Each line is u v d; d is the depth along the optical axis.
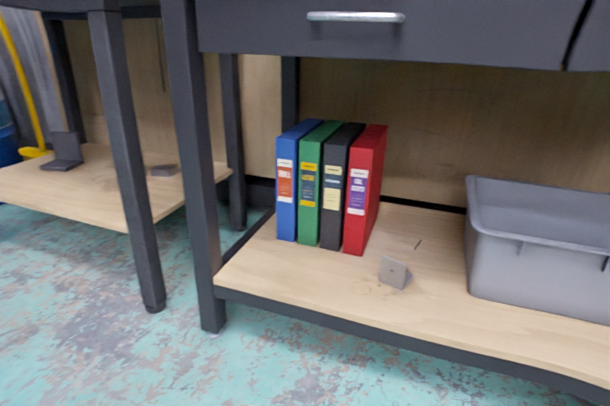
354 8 0.548
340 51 0.579
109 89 0.783
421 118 1.183
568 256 0.701
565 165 1.089
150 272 0.980
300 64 1.250
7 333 0.956
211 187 0.801
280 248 0.991
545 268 0.728
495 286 0.786
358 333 0.782
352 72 1.201
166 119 1.533
